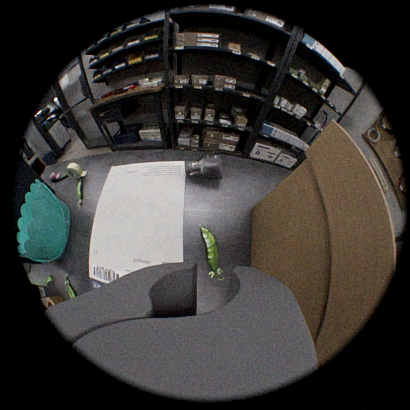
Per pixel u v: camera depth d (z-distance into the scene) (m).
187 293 0.064
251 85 0.816
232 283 0.062
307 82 0.396
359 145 0.485
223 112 1.153
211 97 1.031
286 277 0.087
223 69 0.679
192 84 0.642
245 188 0.238
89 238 0.149
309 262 0.066
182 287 0.061
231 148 1.327
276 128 0.975
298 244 0.086
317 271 0.054
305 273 0.066
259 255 0.154
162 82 0.667
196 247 0.180
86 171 0.208
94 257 0.137
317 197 0.072
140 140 1.291
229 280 0.163
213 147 1.345
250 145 1.218
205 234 0.178
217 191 0.227
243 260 0.179
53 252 0.079
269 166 0.280
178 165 0.240
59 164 0.204
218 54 0.477
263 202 0.176
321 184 0.065
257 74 0.667
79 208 0.163
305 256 0.073
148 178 0.219
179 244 0.178
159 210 0.196
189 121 0.987
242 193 0.232
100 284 0.119
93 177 0.205
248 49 0.401
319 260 0.056
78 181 0.193
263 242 0.153
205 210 0.208
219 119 1.047
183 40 0.244
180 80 0.593
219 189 0.229
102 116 0.703
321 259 0.055
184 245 0.179
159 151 0.256
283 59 0.277
